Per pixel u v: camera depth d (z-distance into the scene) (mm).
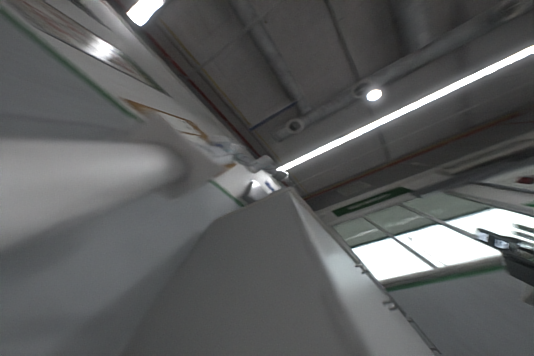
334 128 3470
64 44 554
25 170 89
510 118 2986
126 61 939
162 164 201
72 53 555
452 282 1337
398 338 218
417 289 1407
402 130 3504
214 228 461
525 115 2864
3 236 83
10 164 86
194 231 440
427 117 3350
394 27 2540
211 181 750
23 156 93
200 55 2725
